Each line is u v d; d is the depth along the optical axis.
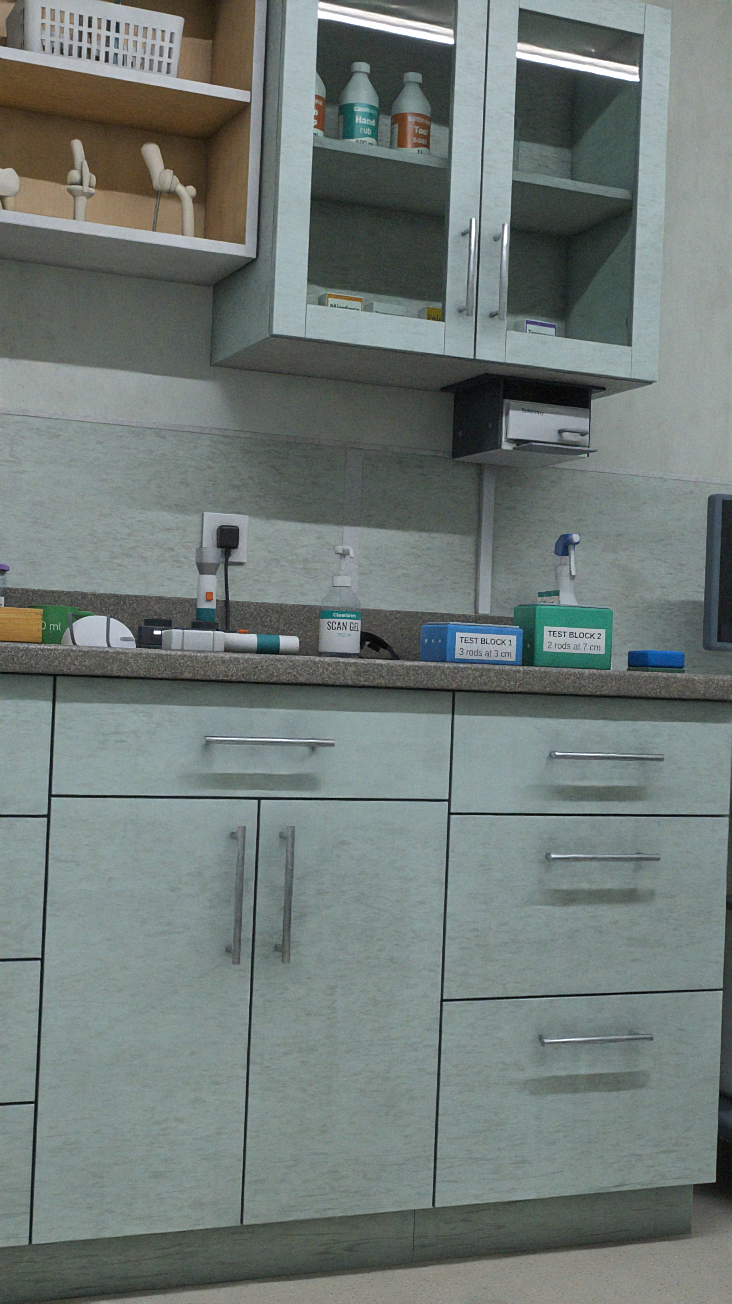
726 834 2.732
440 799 2.557
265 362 2.948
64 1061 2.315
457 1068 2.546
